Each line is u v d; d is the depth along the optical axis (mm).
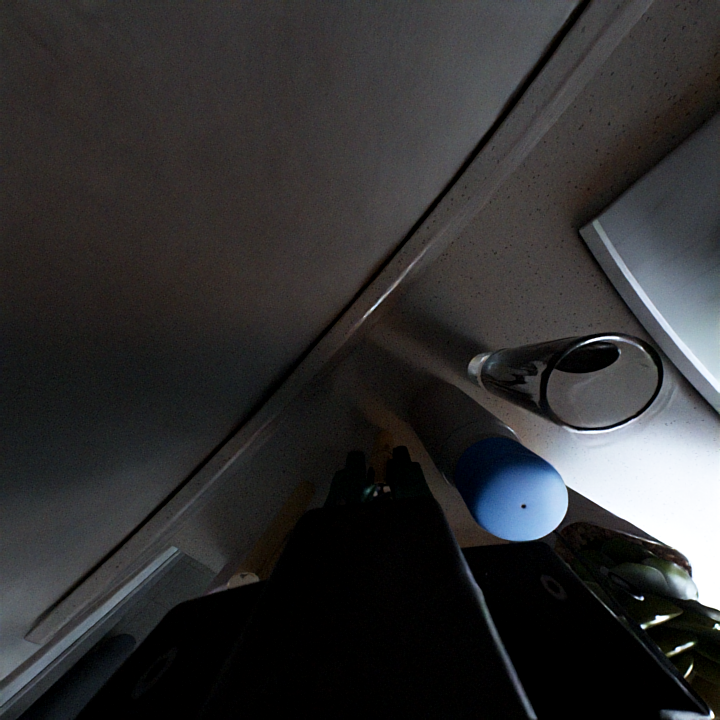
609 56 138
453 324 163
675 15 137
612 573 77
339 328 116
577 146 144
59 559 104
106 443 62
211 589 182
